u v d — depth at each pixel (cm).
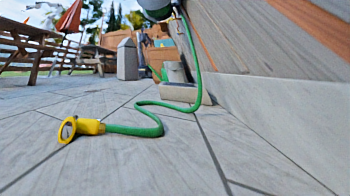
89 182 18.3
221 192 17.2
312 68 16.1
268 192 17.4
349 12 11.6
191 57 102.5
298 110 19.2
